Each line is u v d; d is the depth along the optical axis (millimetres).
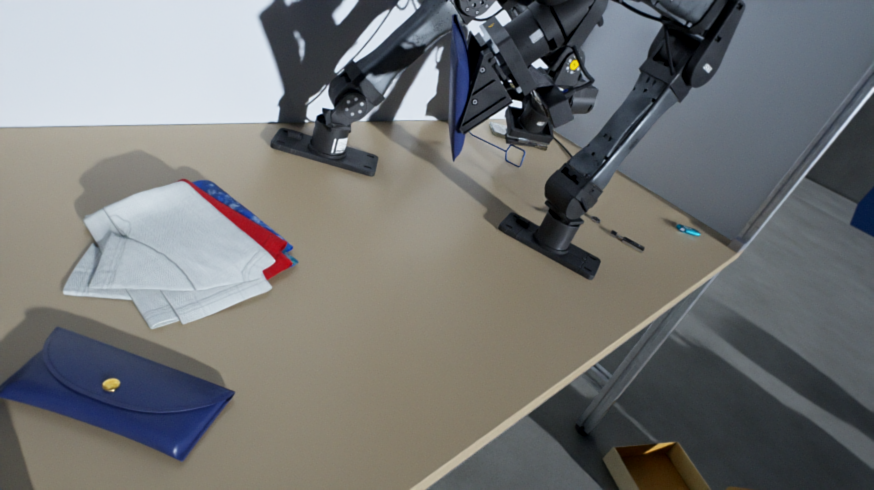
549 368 637
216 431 431
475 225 879
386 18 976
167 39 742
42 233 546
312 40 899
